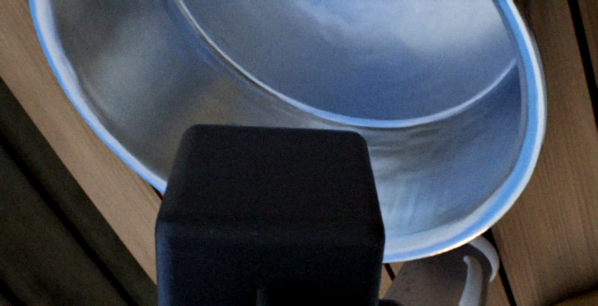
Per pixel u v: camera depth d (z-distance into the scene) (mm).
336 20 419
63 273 1230
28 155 1180
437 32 399
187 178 117
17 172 1161
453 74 414
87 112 405
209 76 461
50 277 1207
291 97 474
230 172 119
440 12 390
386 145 446
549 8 368
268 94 475
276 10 430
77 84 395
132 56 424
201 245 106
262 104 470
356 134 135
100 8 399
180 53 451
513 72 394
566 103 403
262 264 108
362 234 107
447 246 368
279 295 110
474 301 432
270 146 128
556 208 459
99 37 403
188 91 449
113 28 411
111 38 411
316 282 109
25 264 1167
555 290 512
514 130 336
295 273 108
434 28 398
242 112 462
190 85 451
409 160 428
